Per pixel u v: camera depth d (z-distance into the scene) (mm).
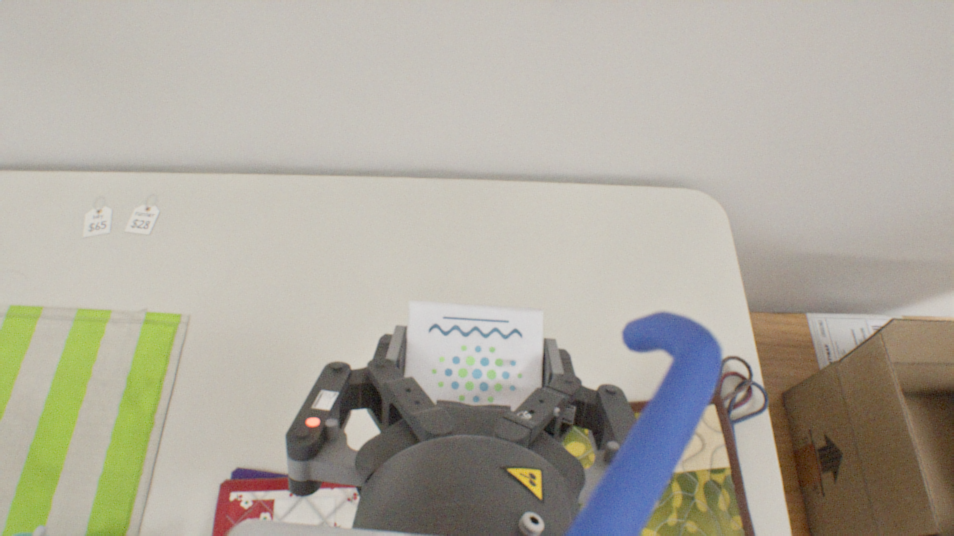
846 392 669
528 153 591
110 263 546
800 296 867
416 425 214
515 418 218
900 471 564
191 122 554
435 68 494
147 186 589
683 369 59
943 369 715
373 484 176
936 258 757
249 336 516
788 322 872
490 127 558
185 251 554
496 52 477
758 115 532
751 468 475
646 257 567
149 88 513
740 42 459
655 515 437
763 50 465
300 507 438
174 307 527
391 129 562
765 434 489
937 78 481
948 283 821
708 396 58
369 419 486
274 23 452
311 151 593
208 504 448
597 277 555
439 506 150
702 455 459
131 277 539
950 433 791
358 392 254
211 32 459
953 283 821
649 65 484
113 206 576
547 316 535
